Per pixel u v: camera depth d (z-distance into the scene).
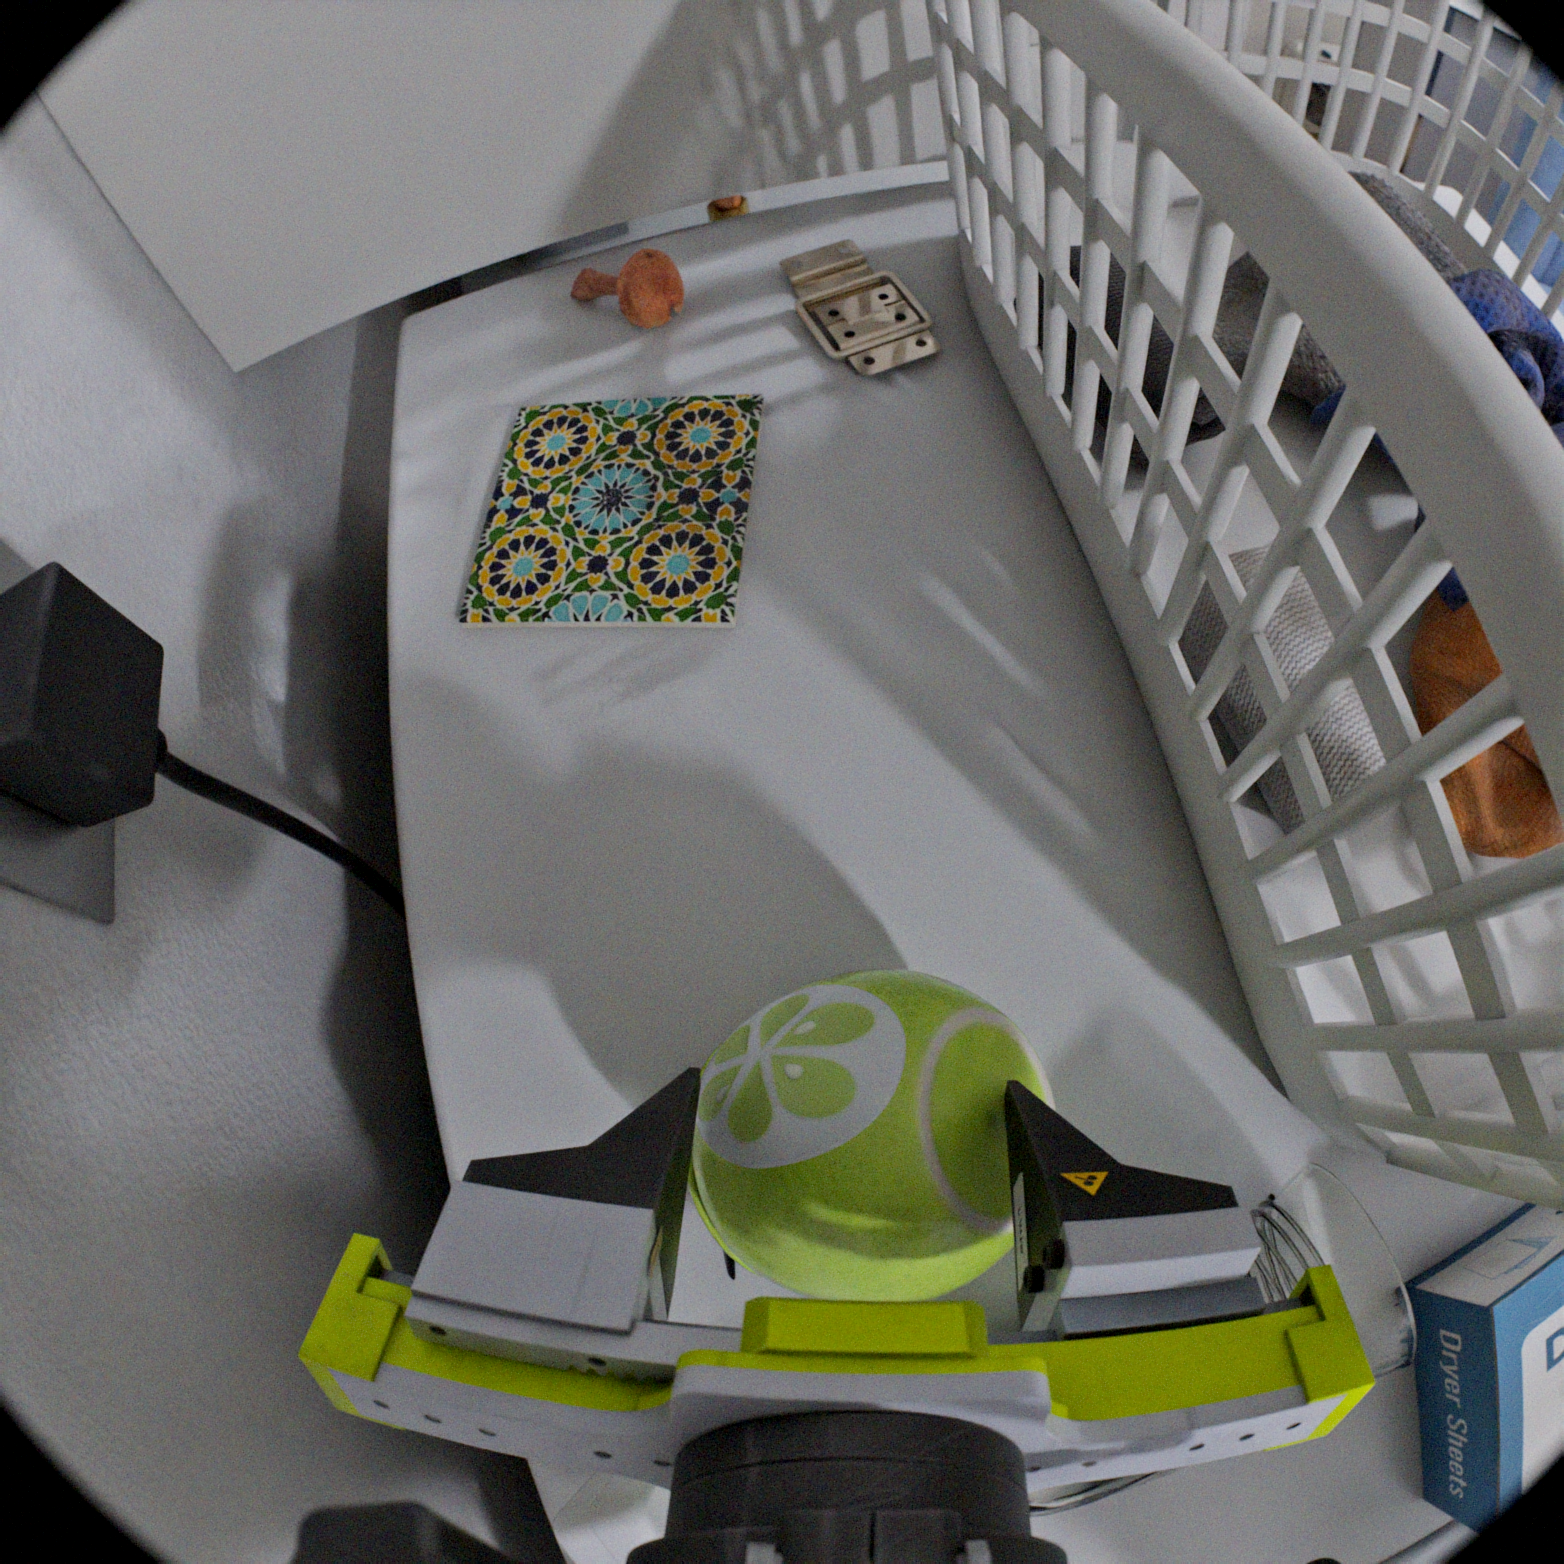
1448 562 0.114
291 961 0.377
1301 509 0.154
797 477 0.357
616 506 0.353
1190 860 0.294
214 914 0.326
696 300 0.399
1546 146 0.724
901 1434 0.102
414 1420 0.120
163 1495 0.155
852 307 0.380
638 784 0.321
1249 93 0.104
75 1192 0.193
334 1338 0.121
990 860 0.301
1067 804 0.304
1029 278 0.278
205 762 0.343
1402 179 0.348
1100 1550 0.213
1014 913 0.294
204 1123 0.276
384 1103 0.422
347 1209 0.351
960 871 0.301
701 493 0.351
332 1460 0.250
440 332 0.413
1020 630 0.327
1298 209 0.099
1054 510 0.342
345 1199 0.353
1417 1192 0.244
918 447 0.357
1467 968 0.134
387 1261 0.147
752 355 0.383
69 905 0.231
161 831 0.301
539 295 0.414
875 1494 0.092
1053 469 0.334
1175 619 0.252
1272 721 0.200
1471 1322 0.185
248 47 0.231
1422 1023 0.155
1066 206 0.222
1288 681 0.252
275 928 0.371
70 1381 0.149
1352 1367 0.115
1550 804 0.269
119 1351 0.177
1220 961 0.282
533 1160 0.163
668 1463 0.119
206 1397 0.205
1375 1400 0.218
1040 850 0.300
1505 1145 0.127
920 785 0.311
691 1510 0.098
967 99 0.253
